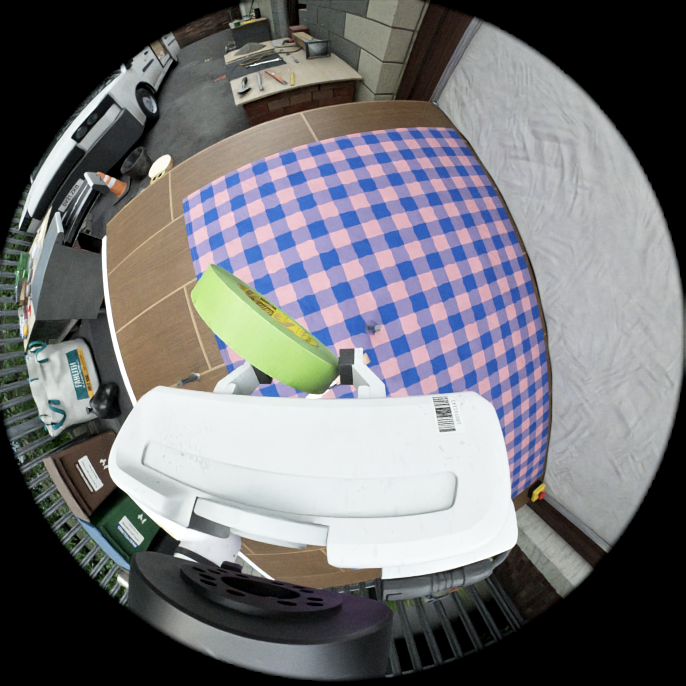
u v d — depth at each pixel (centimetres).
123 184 113.0
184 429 8.8
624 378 21.8
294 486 7.1
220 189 47.1
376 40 29.7
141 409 9.4
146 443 7.9
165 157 114.2
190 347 49.2
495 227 50.9
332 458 7.8
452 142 48.8
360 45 37.8
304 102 69.5
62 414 70.1
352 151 48.0
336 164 48.1
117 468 5.6
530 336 53.2
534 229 44.5
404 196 49.4
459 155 49.2
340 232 49.3
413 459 7.4
